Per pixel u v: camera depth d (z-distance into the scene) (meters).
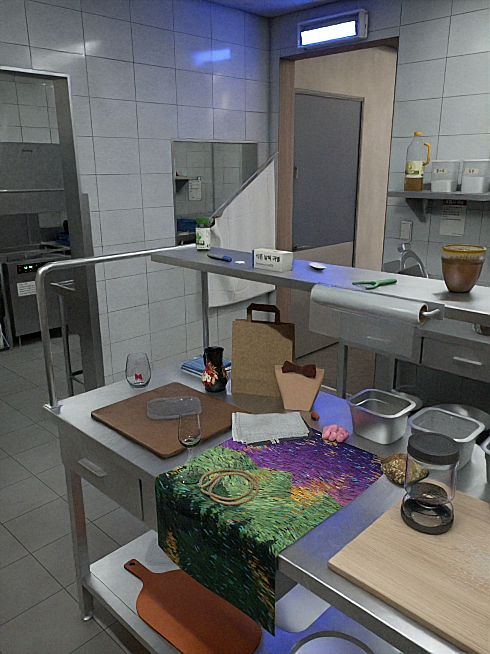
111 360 3.390
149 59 3.170
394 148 3.342
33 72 2.722
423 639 0.945
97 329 3.272
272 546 1.163
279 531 1.214
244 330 1.896
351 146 4.760
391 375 3.593
